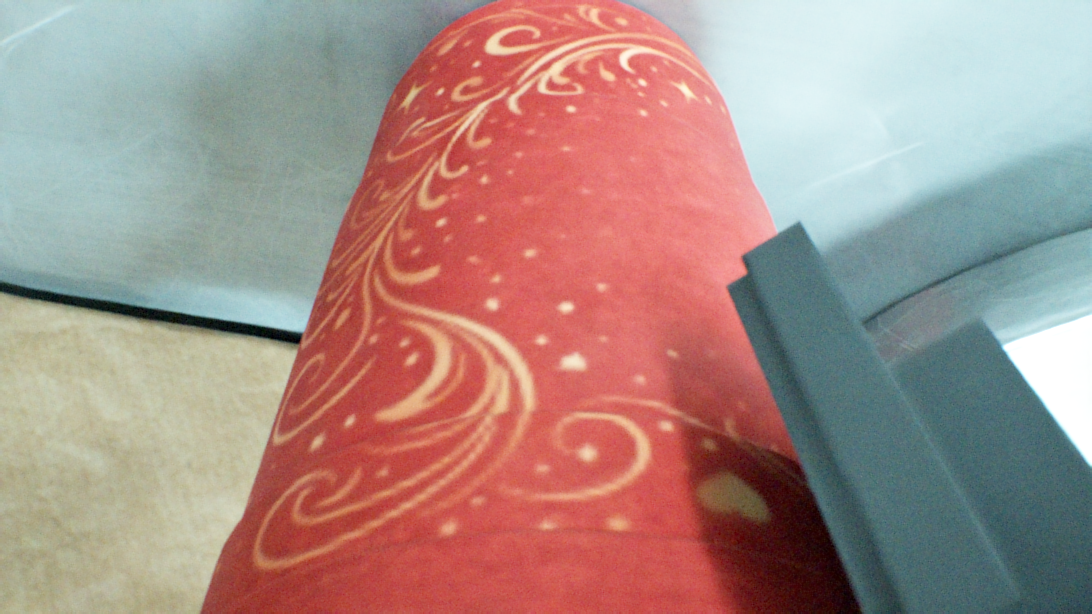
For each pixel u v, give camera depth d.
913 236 0.183
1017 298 0.165
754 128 0.168
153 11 0.155
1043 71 0.160
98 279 0.191
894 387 0.063
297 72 0.162
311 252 0.186
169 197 0.178
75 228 0.183
